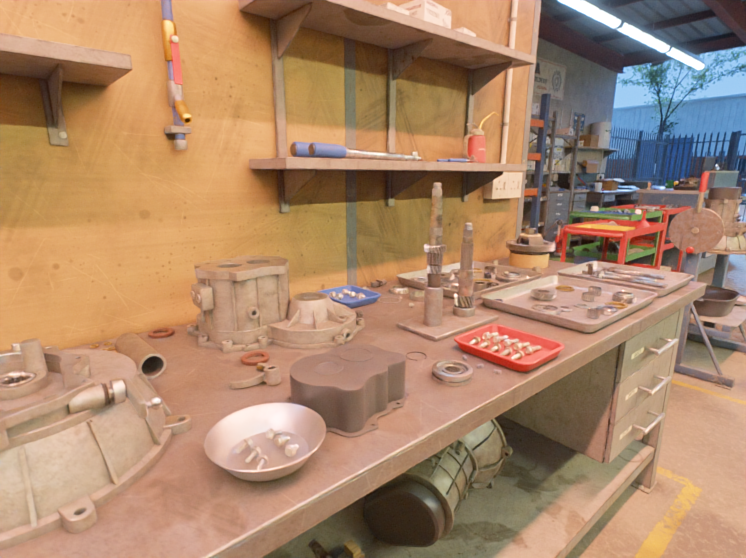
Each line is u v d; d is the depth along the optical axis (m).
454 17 1.515
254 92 1.110
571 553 1.395
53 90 0.809
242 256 1.052
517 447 1.629
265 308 0.955
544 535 1.236
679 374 2.644
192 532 0.458
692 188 4.556
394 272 1.549
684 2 5.979
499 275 1.545
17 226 0.858
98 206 0.937
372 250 1.463
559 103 7.008
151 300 1.039
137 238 0.996
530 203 6.511
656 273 1.582
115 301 0.990
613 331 1.046
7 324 0.875
